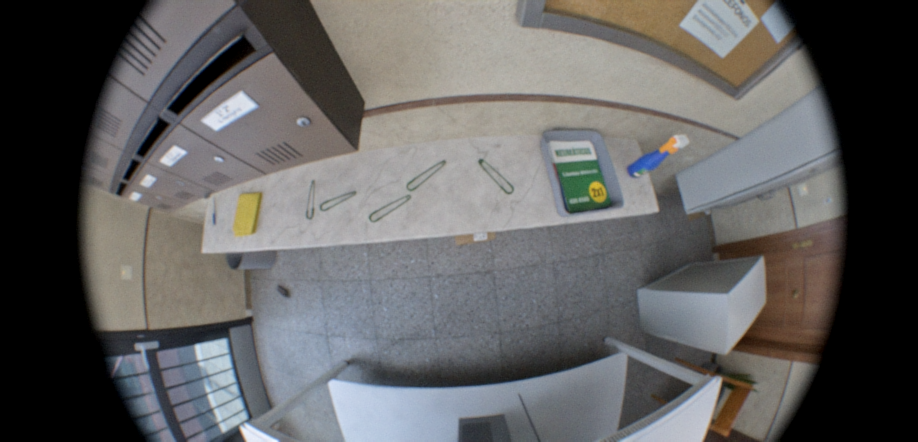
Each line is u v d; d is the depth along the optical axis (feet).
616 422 2.750
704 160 2.215
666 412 1.068
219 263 3.255
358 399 3.038
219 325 2.800
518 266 4.311
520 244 4.403
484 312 4.130
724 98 0.905
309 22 0.545
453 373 3.856
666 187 3.881
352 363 3.877
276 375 3.680
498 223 1.730
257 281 4.237
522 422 2.924
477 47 0.966
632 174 1.756
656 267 4.201
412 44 0.903
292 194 1.817
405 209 1.763
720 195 1.976
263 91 0.552
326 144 1.040
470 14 0.755
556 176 1.789
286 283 4.245
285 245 1.709
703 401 0.972
